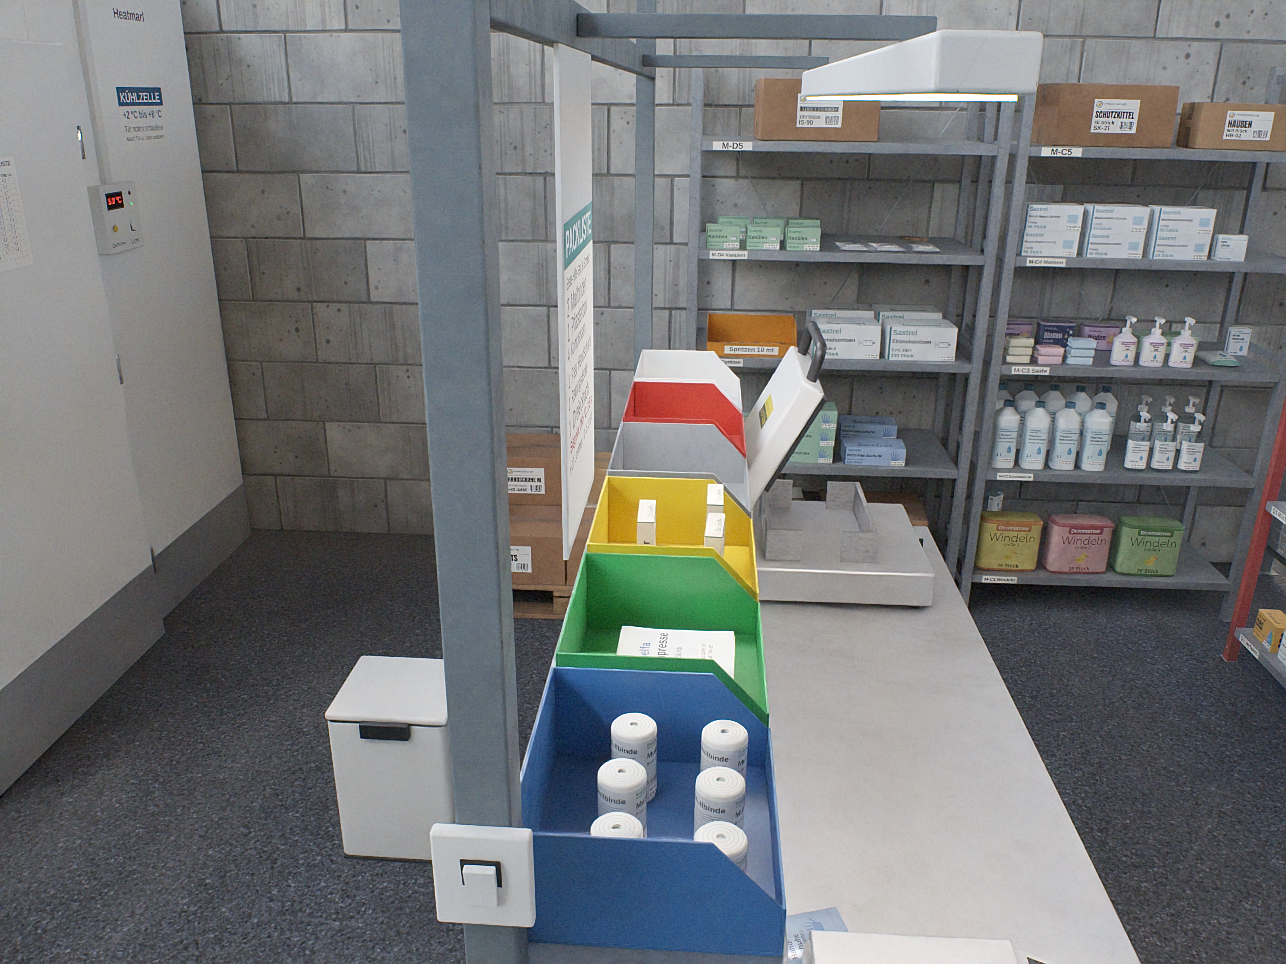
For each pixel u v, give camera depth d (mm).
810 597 2043
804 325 4084
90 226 3122
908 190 3872
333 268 4129
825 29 874
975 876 1340
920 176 3851
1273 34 3590
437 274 560
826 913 1268
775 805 898
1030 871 1349
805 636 1943
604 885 784
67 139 2989
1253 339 3980
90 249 3127
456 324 569
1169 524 3774
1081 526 3774
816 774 1545
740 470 1771
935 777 1539
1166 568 3809
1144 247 3466
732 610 1265
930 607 2058
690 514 1515
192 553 3994
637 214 2179
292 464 4452
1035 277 3955
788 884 1326
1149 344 3527
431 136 534
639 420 1780
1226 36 3604
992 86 744
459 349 574
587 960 794
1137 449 3657
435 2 510
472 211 547
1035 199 3851
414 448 4386
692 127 3334
